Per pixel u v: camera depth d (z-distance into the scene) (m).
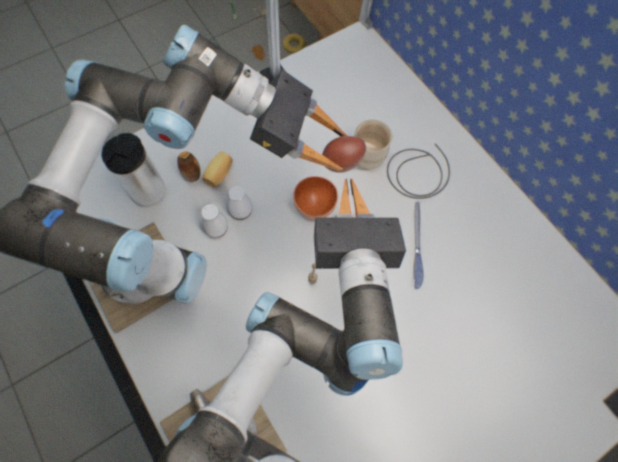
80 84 0.583
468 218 1.020
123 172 0.857
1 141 1.889
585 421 0.869
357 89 1.143
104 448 1.478
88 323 0.913
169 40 2.114
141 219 0.996
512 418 0.867
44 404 1.522
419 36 1.075
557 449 0.849
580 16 0.720
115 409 1.522
